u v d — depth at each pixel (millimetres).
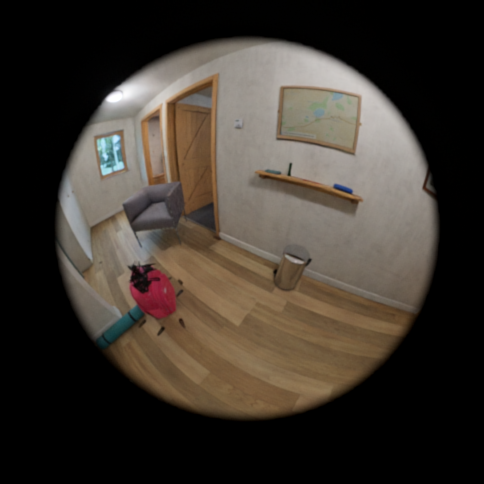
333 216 996
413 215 548
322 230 1106
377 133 506
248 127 999
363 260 976
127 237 1757
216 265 1507
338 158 771
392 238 735
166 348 687
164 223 1509
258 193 1287
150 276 823
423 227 500
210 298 1153
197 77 873
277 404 391
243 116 961
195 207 2606
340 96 506
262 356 736
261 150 1058
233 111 972
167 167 1898
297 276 1120
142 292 691
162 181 3121
